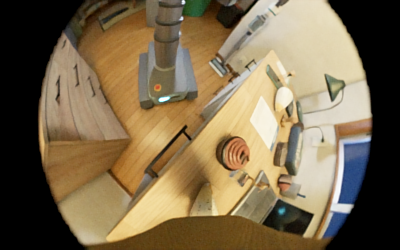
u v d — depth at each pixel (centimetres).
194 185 17.1
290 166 26.5
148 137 74.4
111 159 48.8
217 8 135.6
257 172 23.5
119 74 65.6
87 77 28.9
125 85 68.5
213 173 18.8
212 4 133.4
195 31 102.6
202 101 95.5
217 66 102.3
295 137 29.2
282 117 31.3
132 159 66.6
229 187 19.8
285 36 39.6
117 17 52.4
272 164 26.6
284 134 31.4
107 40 53.3
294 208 16.8
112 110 62.2
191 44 97.9
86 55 37.9
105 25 44.1
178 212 15.1
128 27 65.6
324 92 35.7
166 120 81.6
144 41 76.3
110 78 61.1
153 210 13.3
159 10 20.4
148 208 13.0
